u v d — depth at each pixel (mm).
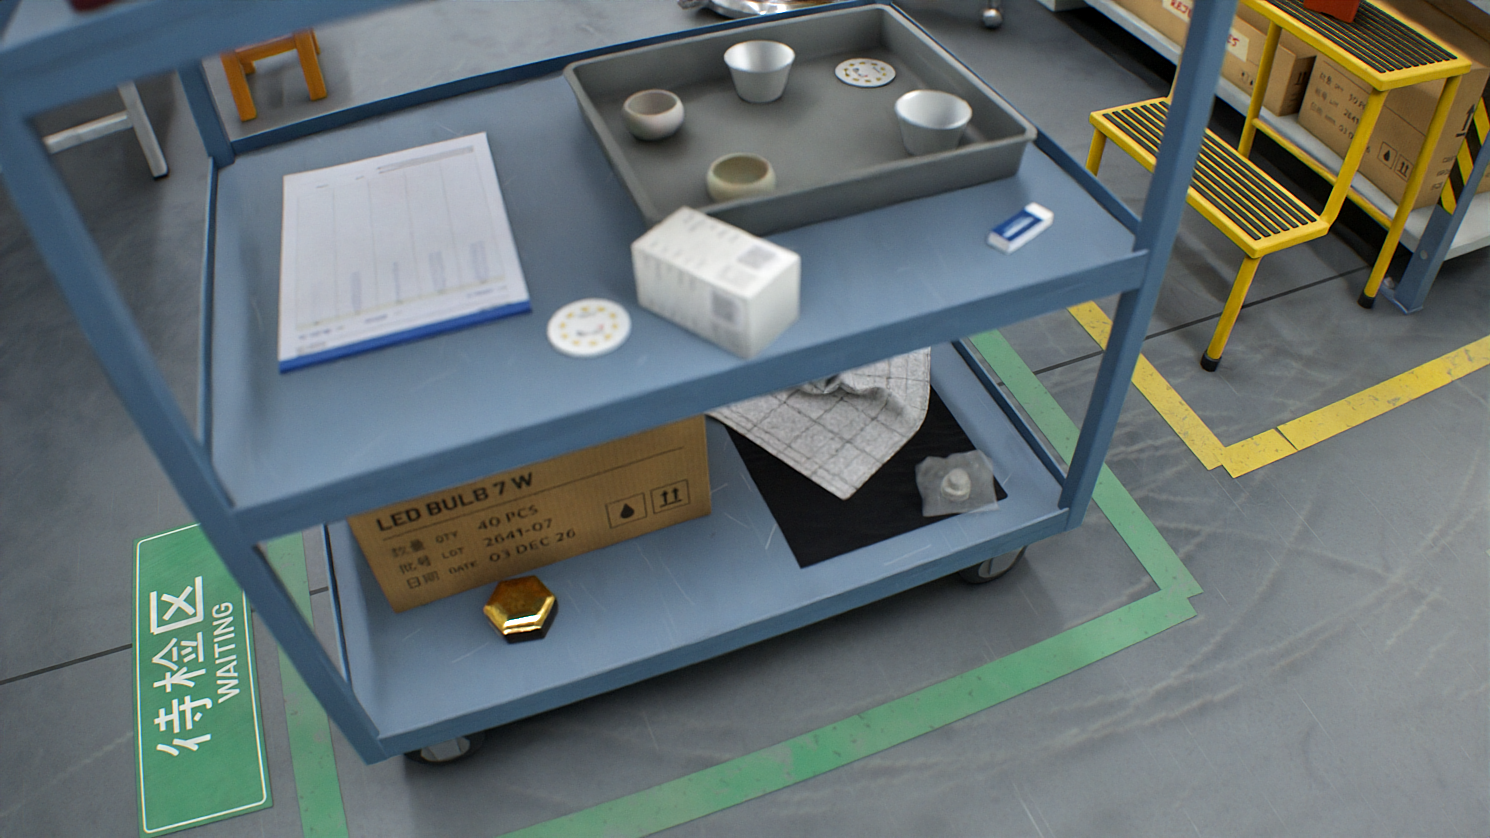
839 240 887
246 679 1154
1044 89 2051
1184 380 1456
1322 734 1057
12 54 418
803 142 991
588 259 879
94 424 1463
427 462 712
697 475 1079
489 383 779
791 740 1096
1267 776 1028
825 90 1062
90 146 2085
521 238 904
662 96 1008
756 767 1076
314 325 826
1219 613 1180
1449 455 1334
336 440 743
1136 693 1114
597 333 808
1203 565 1230
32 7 496
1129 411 1417
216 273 893
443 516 978
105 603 1230
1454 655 1109
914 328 800
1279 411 1407
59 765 1064
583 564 1093
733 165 925
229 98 2178
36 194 470
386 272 871
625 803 1050
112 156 2041
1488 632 1126
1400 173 1523
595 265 873
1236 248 1673
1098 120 1524
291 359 798
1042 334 1531
